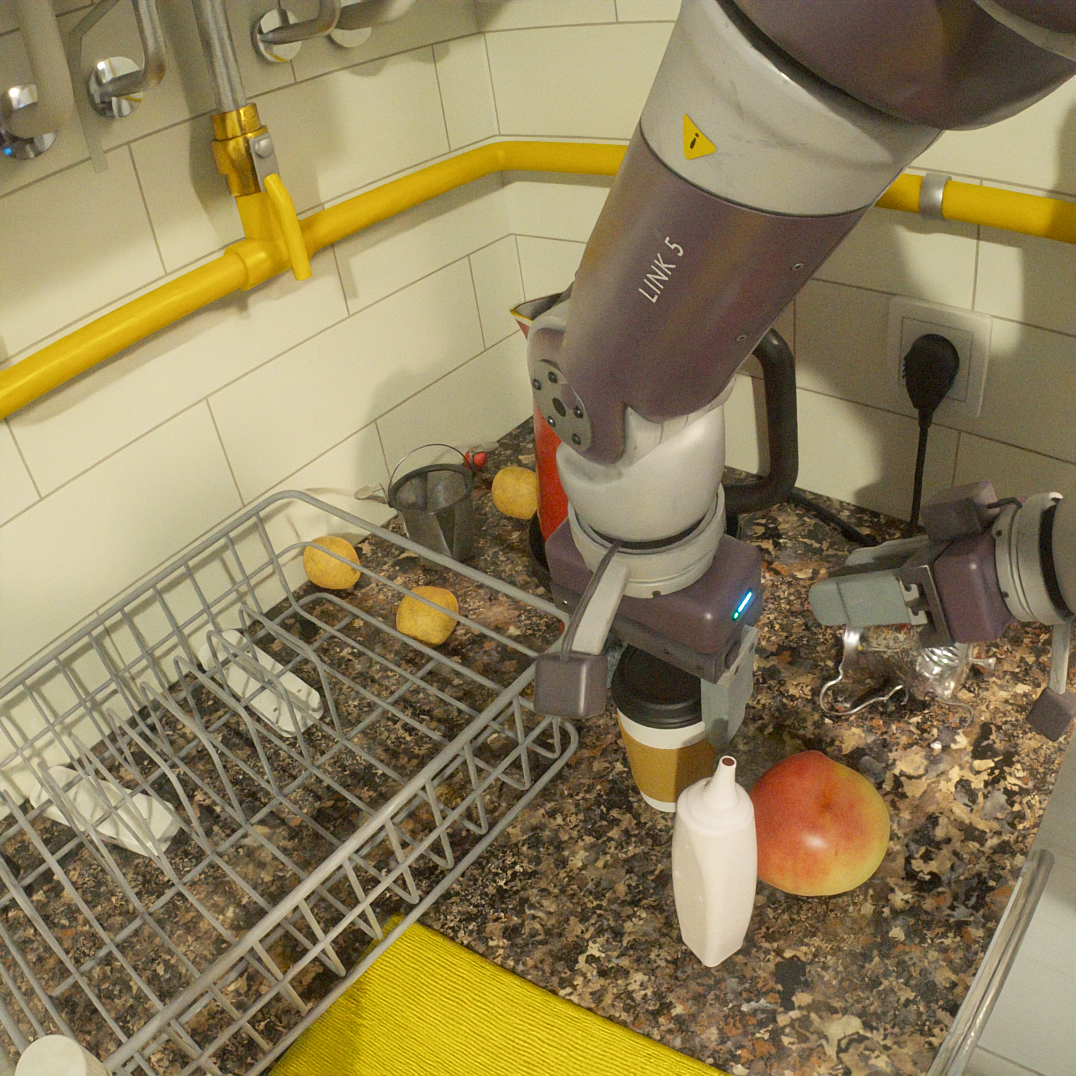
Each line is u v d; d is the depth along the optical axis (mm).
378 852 541
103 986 471
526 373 938
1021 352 584
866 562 551
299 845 552
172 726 654
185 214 585
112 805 576
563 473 358
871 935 445
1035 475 625
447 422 866
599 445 323
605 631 361
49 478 562
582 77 701
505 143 748
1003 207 498
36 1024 377
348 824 562
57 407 552
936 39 123
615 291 257
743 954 451
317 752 617
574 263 824
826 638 637
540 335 320
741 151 183
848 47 136
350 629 721
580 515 374
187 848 557
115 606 586
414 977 460
